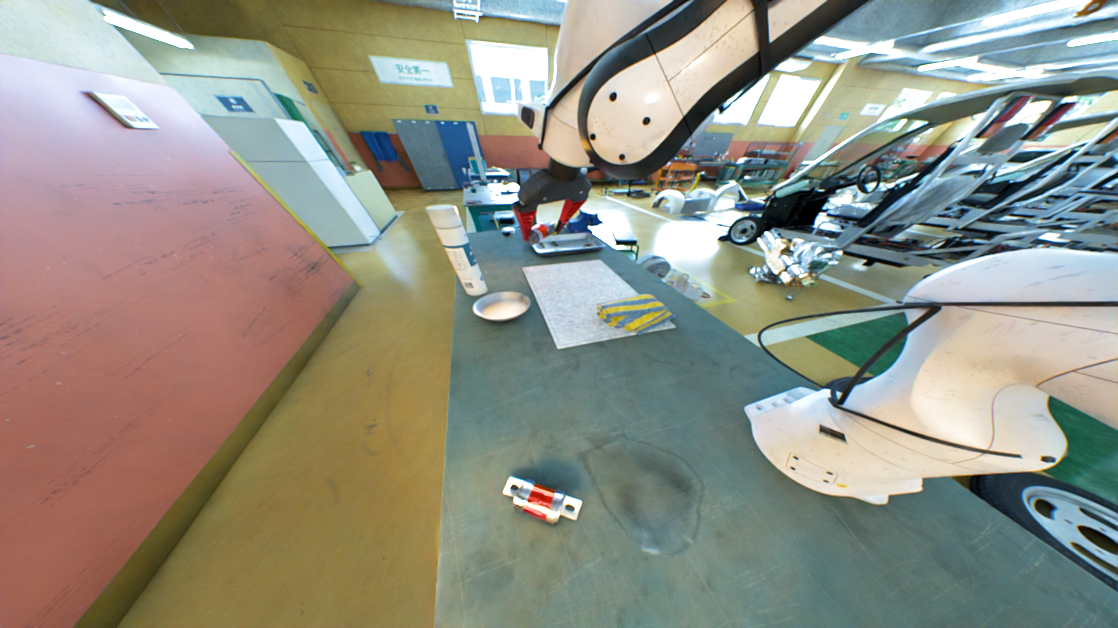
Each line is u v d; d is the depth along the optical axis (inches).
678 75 5.89
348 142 216.05
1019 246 66.79
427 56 197.74
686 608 9.49
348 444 40.23
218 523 31.73
